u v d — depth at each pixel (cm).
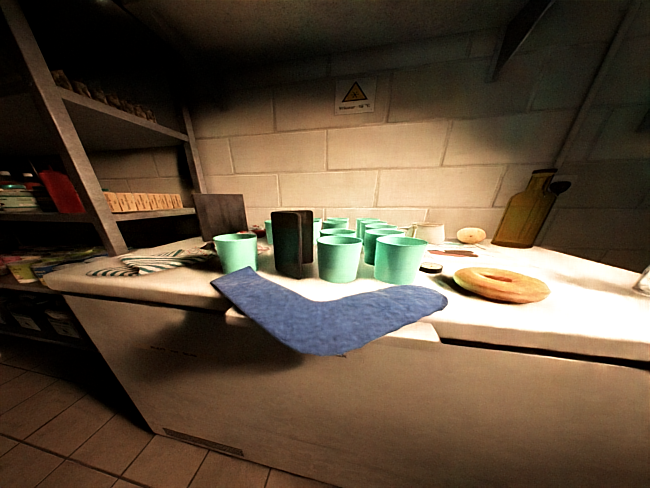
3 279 84.7
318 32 55.9
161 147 89.5
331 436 41.5
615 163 61.1
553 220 70.6
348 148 74.3
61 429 67.5
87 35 63.7
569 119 59.3
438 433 33.7
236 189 90.5
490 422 30.1
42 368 92.1
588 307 25.3
